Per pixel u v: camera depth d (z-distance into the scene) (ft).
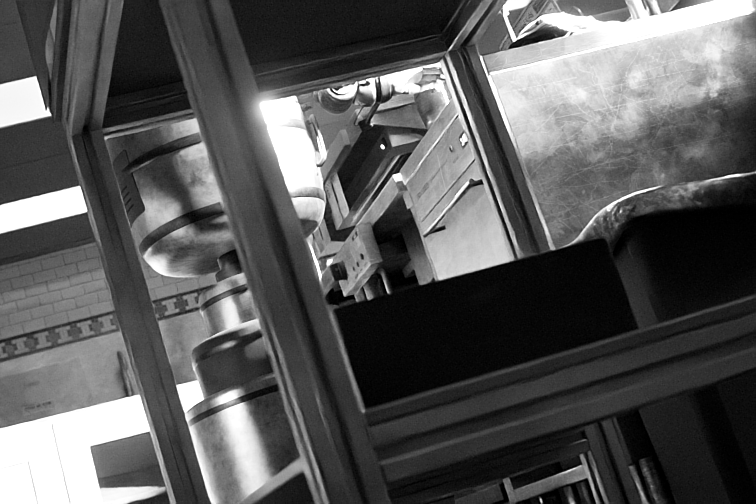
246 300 8.914
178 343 32.513
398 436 3.378
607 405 3.477
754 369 3.567
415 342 4.368
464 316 4.417
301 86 6.488
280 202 3.517
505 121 8.081
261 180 3.561
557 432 3.443
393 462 3.357
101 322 32.440
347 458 3.376
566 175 7.990
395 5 6.272
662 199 6.874
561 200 7.940
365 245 10.844
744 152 8.178
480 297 4.444
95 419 13.502
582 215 7.928
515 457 6.102
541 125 8.064
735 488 6.657
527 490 9.154
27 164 26.550
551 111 8.099
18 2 6.506
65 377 29.622
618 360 3.517
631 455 7.543
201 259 9.198
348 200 16.405
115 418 13.562
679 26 8.376
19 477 13.232
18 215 29.381
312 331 3.434
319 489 3.400
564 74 8.181
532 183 7.949
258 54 6.354
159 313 32.672
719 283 6.896
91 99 5.964
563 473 8.493
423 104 13.126
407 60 6.580
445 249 9.514
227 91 3.622
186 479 5.872
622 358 3.520
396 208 11.093
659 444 7.257
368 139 15.201
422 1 6.320
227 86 3.626
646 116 8.166
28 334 32.146
